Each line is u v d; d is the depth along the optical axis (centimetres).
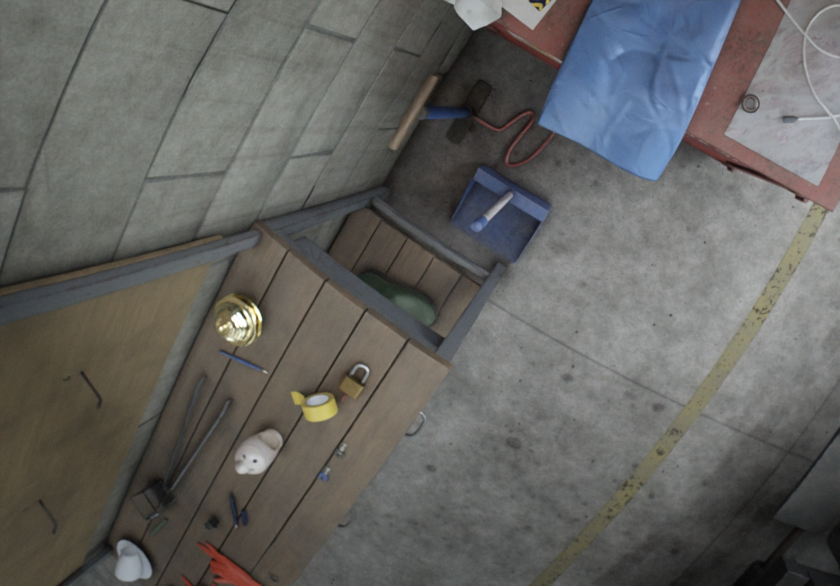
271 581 79.9
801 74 84.6
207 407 93.1
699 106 85.9
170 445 91.1
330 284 97.9
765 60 86.0
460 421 156.9
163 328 80.2
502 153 177.7
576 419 153.1
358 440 88.8
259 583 79.9
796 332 151.0
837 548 99.5
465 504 148.1
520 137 177.2
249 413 92.1
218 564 80.7
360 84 122.8
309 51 94.7
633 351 157.0
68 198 51.3
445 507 148.3
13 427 45.8
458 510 147.6
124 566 76.2
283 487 86.9
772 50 86.2
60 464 58.1
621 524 140.1
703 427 146.9
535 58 183.6
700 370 152.4
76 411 60.0
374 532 147.2
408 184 178.9
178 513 86.0
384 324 94.7
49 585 60.6
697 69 83.5
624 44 86.9
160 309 77.2
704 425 147.0
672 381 152.7
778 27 86.9
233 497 86.8
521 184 174.6
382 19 116.8
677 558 133.3
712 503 138.2
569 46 88.9
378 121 145.8
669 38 85.9
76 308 55.3
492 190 164.7
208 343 96.8
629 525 139.6
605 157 86.3
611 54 86.6
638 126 84.0
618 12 88.4
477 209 174.0
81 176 52.6
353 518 95.0
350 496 85.4
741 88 85.6
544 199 172.6
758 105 83.8
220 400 93.3
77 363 58.0
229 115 79.8
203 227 85.2
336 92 113.1
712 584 127.9
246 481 87.7
